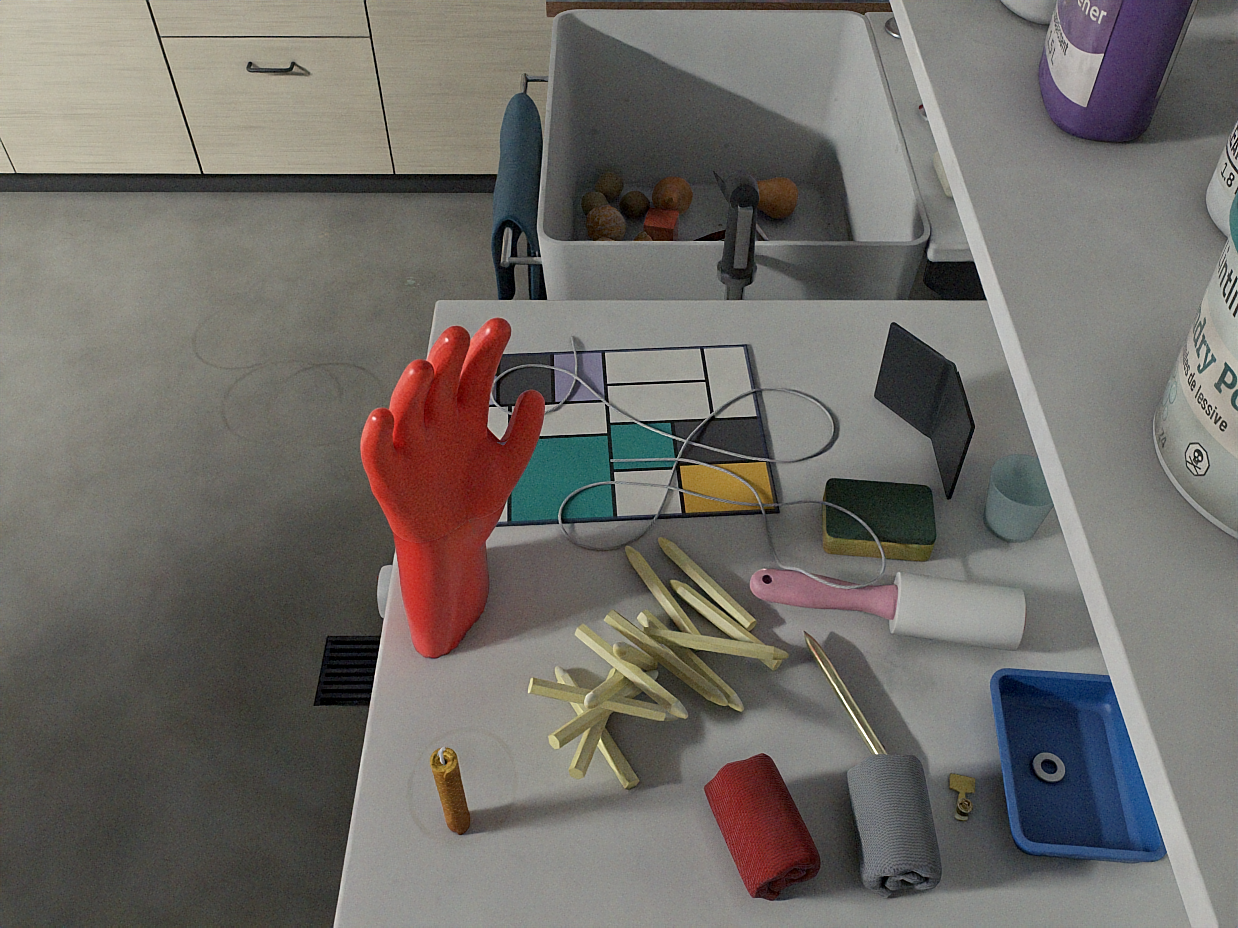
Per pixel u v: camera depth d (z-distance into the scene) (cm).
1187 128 71.2
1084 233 64.0
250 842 178.5
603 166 198.6
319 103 265.6
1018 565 101.5
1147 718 43.9
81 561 214.4
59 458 231.4
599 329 121.9
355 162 277.4
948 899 81.8
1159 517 50.5
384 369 249.3
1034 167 68.3
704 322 122.7
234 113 267.4
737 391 115.4
